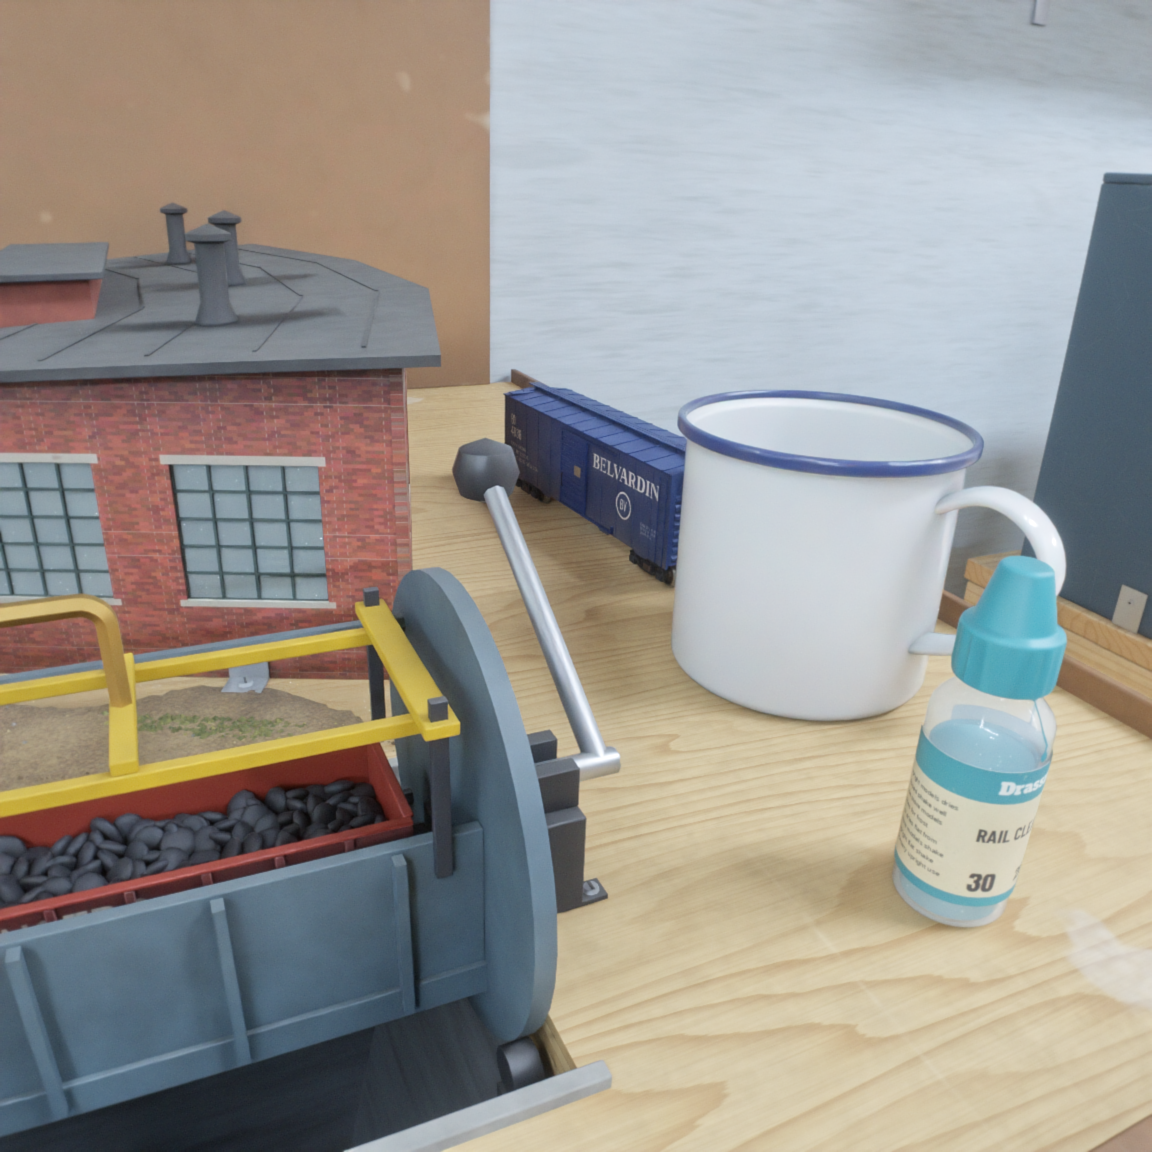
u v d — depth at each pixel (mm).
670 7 654
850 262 798
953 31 755
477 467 236
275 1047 164
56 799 136
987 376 915
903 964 187
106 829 173
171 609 275
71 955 142
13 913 141
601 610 338
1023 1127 153
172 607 275
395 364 236
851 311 817
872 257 805
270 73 560
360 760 196
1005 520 1005
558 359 720
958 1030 171
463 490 241
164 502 262
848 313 817
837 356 829
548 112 647
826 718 268
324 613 277
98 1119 231
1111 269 622
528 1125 152
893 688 270
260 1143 251
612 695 283
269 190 584
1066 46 807
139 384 249
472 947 176
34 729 253
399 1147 145
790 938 193
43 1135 226
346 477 261
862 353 840
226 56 547
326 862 157
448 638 171
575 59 641
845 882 209
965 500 244
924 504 247
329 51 568
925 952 190
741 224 741
